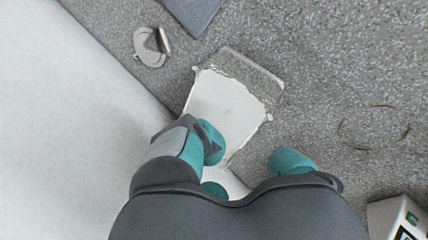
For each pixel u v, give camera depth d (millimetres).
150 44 320
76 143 323
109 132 360
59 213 271
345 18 219
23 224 246
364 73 239
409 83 223
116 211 309
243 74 250
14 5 370
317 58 254
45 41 372
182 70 367
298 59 266
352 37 225
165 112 446
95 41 433
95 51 421
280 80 270
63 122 326
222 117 278
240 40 288
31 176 273
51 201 272
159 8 319
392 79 229
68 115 335
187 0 280
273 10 248
